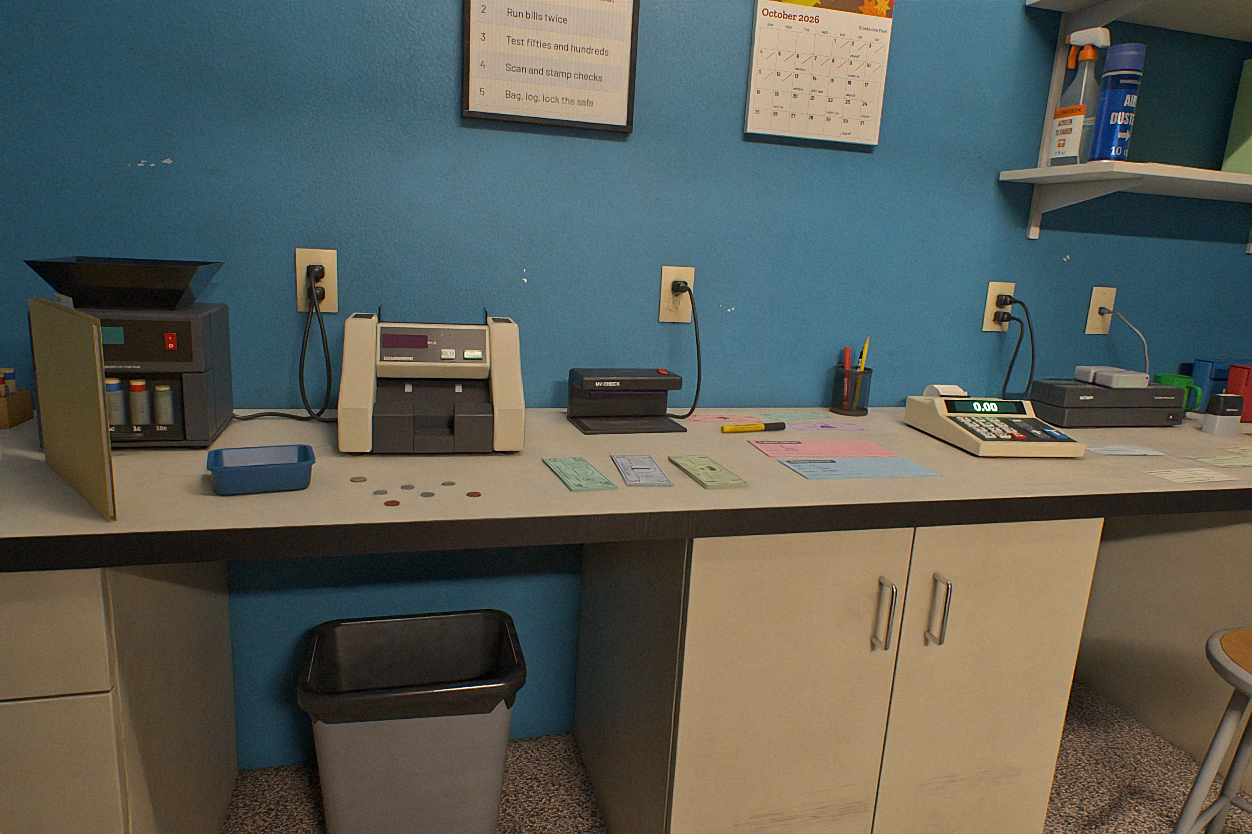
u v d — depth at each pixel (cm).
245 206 139.0
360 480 107.9
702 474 118.0
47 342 99.4
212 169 136.5
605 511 101.6
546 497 105.8
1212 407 172.3
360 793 130.4
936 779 127.7
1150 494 124.8
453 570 164.0
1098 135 153.1
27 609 86.4
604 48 148.1
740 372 171.3
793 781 120.0
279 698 160.2
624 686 138.6
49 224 132.0
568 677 176.6
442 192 147.1
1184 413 188.7
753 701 114.8
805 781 120.6
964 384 187.3
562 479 113.0
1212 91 187.6
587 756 166.3
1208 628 179.9
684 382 168.3
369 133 141.7
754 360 171.5
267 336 144.7
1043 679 129.1
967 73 169.9
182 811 119.5
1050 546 123.2
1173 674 188.1
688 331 166.0
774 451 135.8
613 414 153.0
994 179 177.3
